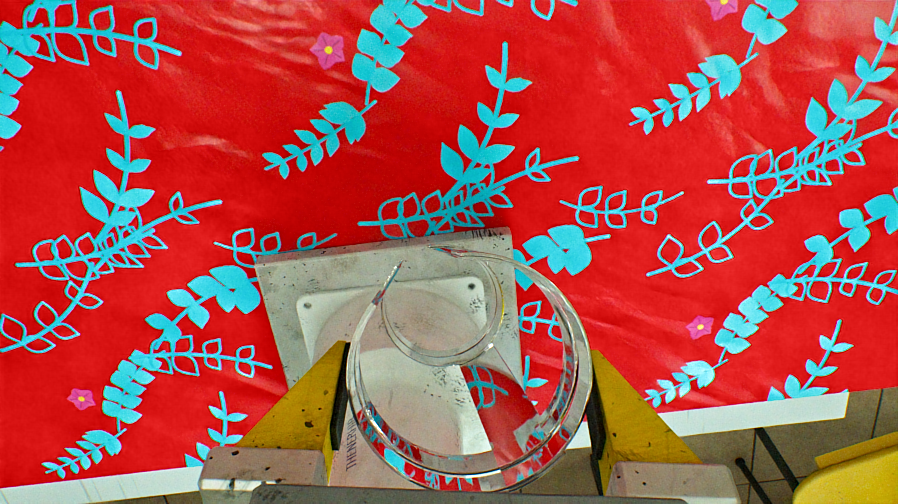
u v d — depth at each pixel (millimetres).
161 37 431
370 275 499
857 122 475
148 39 431
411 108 458
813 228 512
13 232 489
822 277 532
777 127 474
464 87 453
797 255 522
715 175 489
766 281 532
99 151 464
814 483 1268
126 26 427
